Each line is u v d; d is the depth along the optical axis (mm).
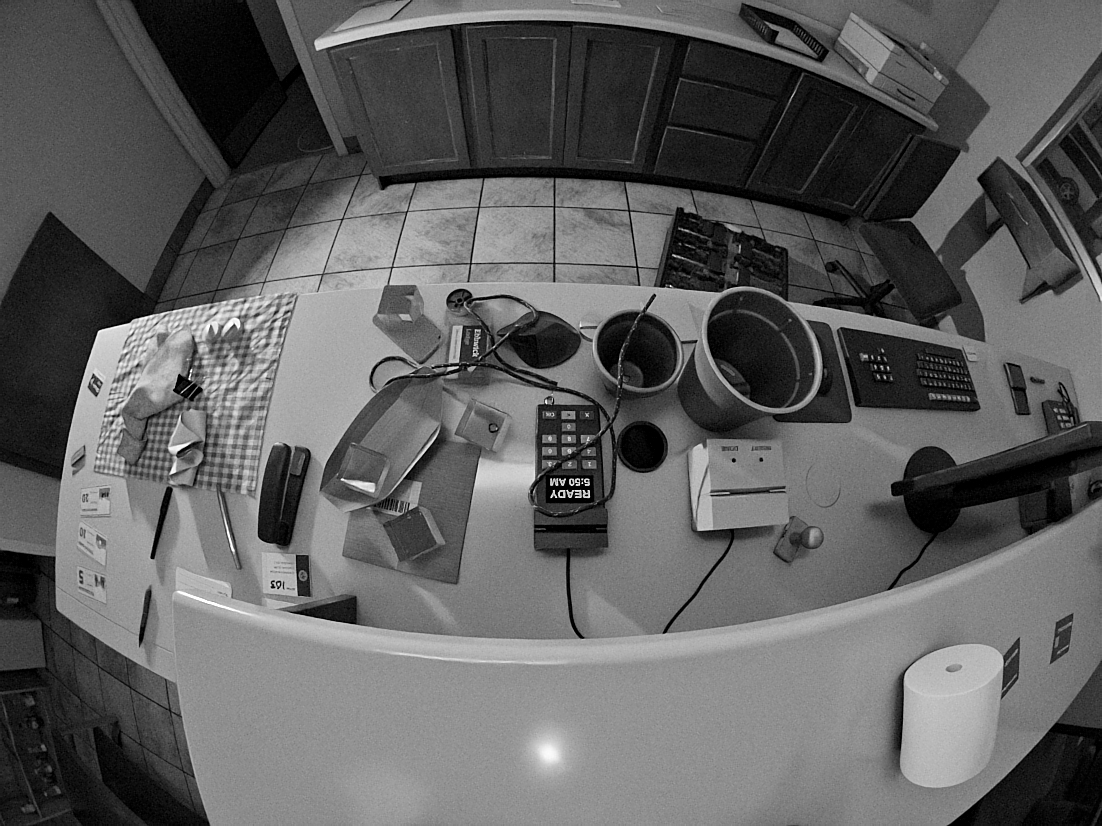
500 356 576
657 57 1012
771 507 449
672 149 1422
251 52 1432
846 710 175
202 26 931
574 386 566
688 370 507
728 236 1456
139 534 459
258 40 1433
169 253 1485
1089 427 139
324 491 465
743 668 187
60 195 645
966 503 438
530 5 857
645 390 460
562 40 969
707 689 184
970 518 520
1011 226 727
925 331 641
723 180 1555
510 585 485
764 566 498
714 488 454
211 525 479
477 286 610
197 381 547
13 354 566
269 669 174
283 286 1482
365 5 931
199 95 1199
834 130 1157
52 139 468
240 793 139
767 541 509
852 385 581
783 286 1390
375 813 150
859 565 497
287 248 1548
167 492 477
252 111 1704
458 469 522
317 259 1526
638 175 1668
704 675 186
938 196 1261
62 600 382
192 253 1558
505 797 161
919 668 170
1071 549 200
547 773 167
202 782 135
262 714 164
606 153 1479
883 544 507
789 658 188
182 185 1443
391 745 167
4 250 428
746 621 475
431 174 1641
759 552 504
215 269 1519
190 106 1255
